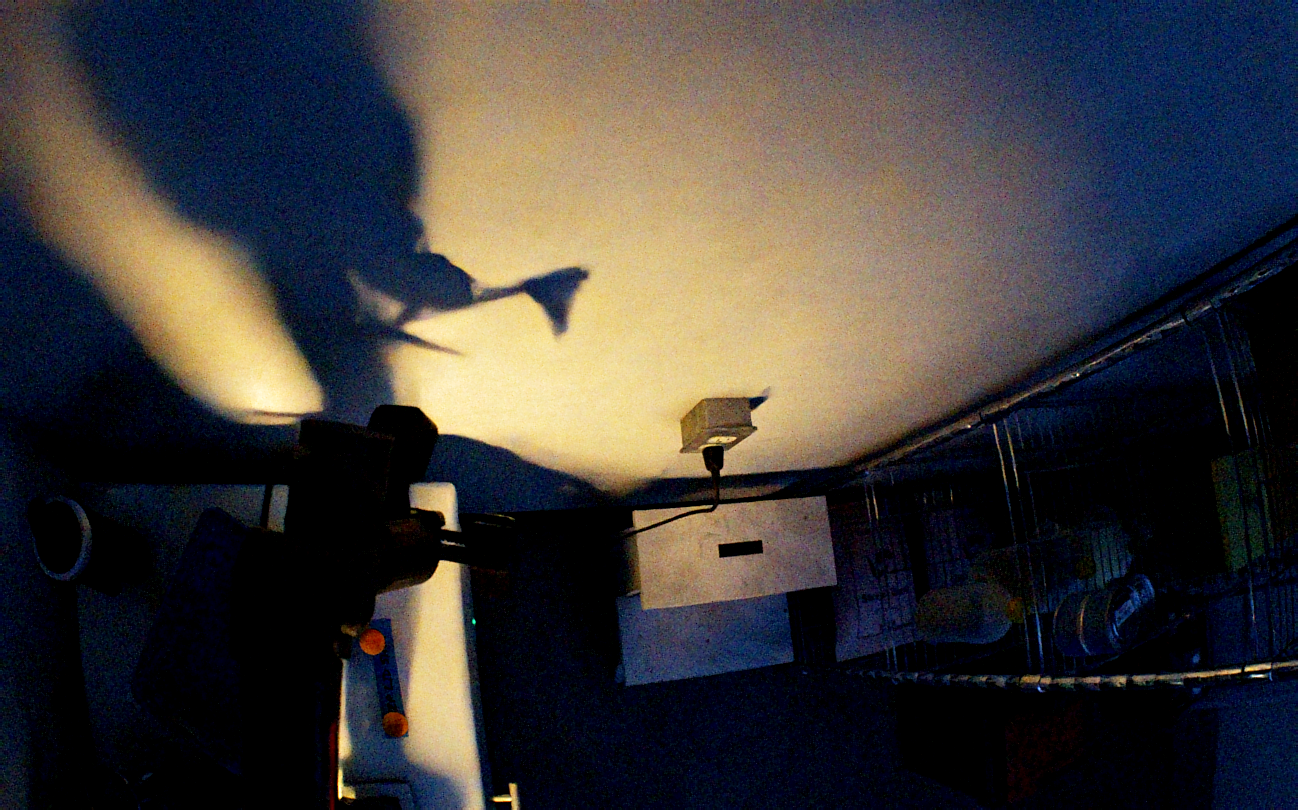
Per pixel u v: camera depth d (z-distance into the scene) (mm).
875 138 362
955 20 267
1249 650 1687
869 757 1695
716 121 340
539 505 1518
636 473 1255
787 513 1324
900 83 315
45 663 577
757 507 1312
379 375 638
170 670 630
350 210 371
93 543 521
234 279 418
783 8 263
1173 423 1377
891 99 327
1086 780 1836
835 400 909
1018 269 547
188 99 247
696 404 855
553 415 836
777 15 267
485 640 1557
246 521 740
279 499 762
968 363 808
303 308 480
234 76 244
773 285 544
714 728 1625
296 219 367
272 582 291
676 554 1242
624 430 942
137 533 676
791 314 606
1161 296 632
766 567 1278
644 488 1426
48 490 674
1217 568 878
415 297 493
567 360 660
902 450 1197
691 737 1604
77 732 609
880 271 535
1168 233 482
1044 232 481
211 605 687
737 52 290
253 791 273
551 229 428
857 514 1685
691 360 697
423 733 722
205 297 432
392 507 450
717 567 1254
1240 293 529
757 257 495
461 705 746
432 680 747
